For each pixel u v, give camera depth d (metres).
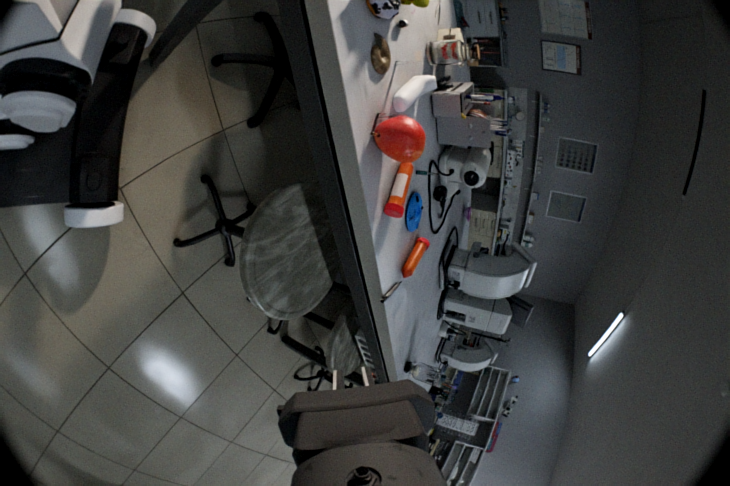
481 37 2.545
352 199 0.413
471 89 0.647
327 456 0.094
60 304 0.379
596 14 1.658
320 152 0.395
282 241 0.591
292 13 0.268
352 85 0.318
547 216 3.896
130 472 0.449
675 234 1.315
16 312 0.209
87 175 0.351
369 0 0.288
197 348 0.886
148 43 0.440
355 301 0.605
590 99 2.478
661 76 1.227
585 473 1.295
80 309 0.448
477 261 0.905
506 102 2.822
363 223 0.432
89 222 0.380
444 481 0.084
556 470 1.960
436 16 0.553
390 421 0.137
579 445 1.828
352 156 0.364
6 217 0.191
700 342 0.608
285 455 1.485
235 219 0.904
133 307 0.636
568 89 2.614
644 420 0.914
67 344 0.381
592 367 2.605
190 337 0.856
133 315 0.635
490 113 0.697
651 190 1.884
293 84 0.998
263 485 1.266
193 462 0.788
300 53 0.304
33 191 0.231
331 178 0.416
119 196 0.565
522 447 2.581
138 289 0.655
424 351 1.069
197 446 0.831
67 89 0.104
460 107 0.557
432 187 0.694
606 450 1.221
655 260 1.668
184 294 0.829
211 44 0.698
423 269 0.756
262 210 0.528
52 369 0.299
